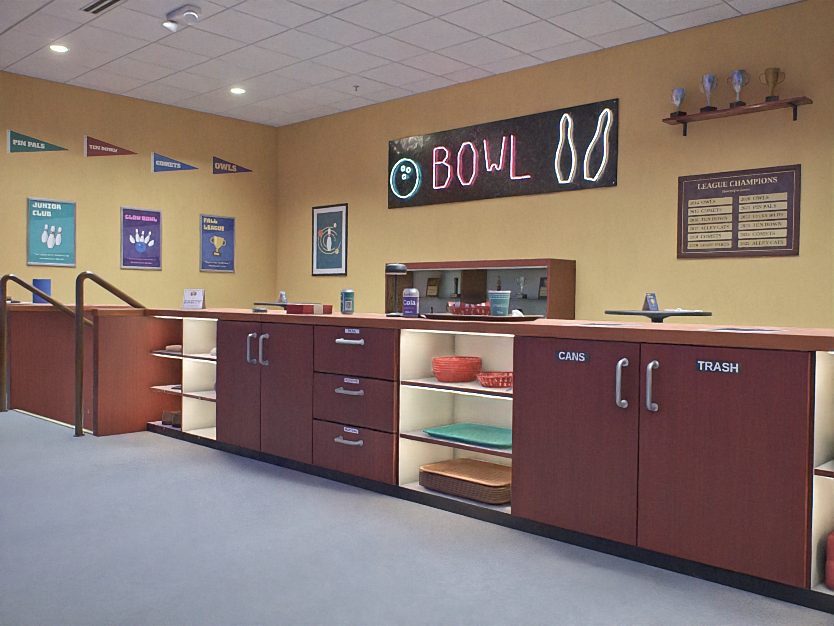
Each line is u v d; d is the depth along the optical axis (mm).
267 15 6162
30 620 1891
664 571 2289
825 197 5636
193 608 1976
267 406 3668
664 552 2286
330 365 3345
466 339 3268
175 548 2441
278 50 7037
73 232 8342
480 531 2659
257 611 1962
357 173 9169
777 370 2062
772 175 5886
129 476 3398
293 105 9063
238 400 3838
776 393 2064
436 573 2249
